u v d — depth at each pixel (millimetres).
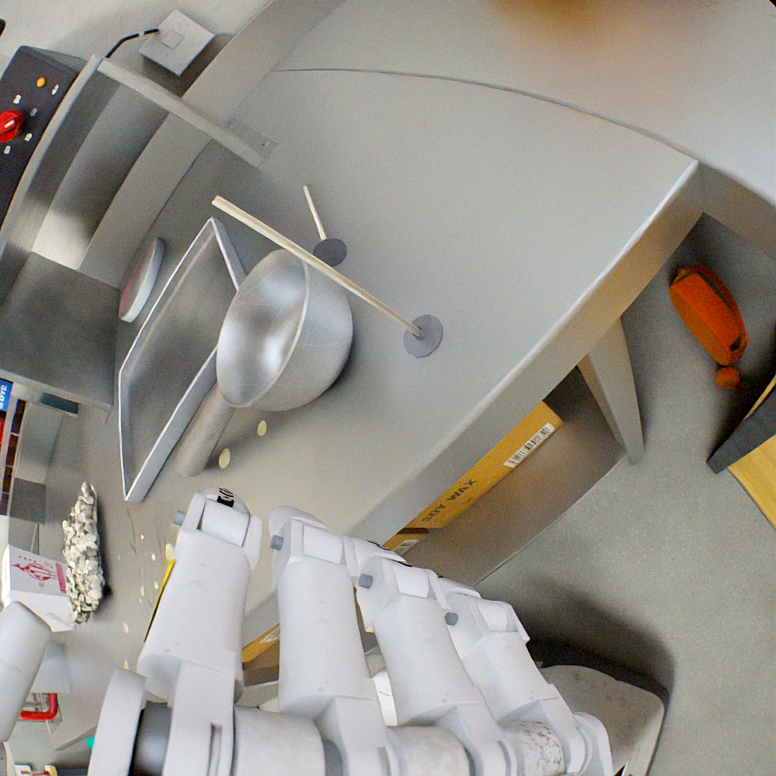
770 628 457
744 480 505
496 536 769
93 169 485
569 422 740
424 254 169
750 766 307
